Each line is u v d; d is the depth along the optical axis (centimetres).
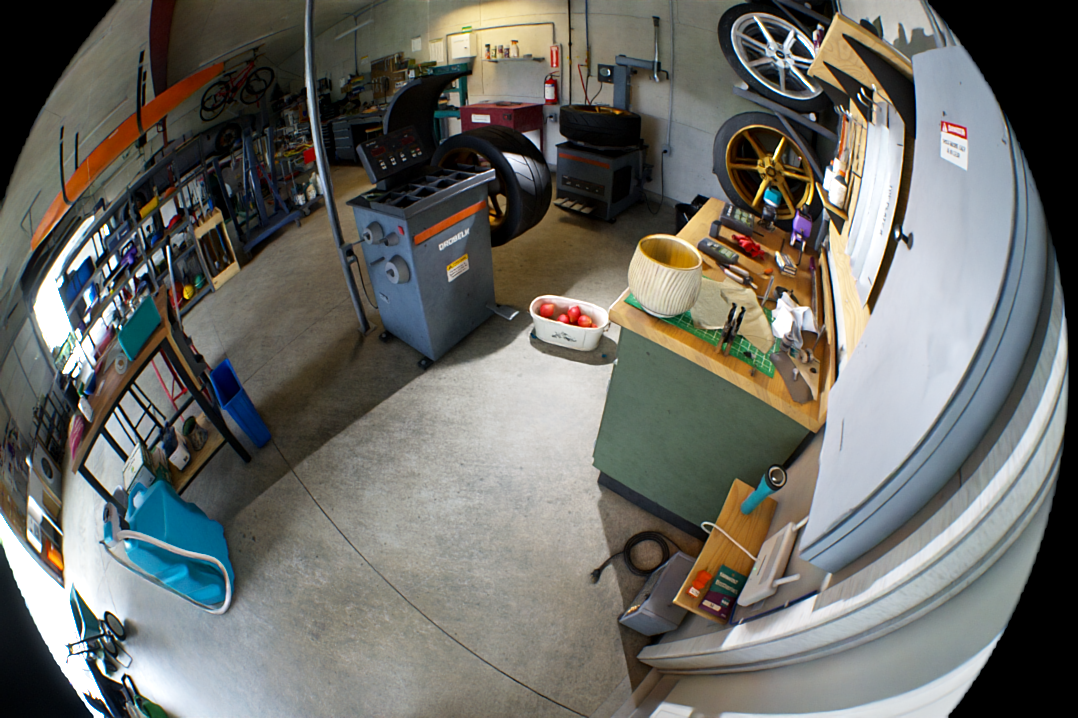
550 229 302.9
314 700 80.1
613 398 119.4
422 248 158.3
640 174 288.7
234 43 180.7
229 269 289.5
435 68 337.2
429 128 220.0
